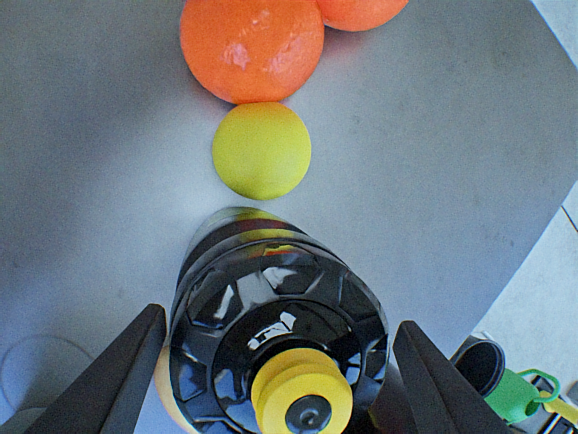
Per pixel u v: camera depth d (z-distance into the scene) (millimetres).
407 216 297
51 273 240
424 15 287
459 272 313
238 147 205
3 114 225
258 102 216
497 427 63
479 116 305
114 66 239
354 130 281
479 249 316
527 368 1474
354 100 279
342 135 279
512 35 308
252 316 89
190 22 185
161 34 245
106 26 236
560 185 334
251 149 203
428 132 295
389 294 299
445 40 293
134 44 241
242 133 204
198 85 253
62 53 230
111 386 65
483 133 308
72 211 241
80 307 246
